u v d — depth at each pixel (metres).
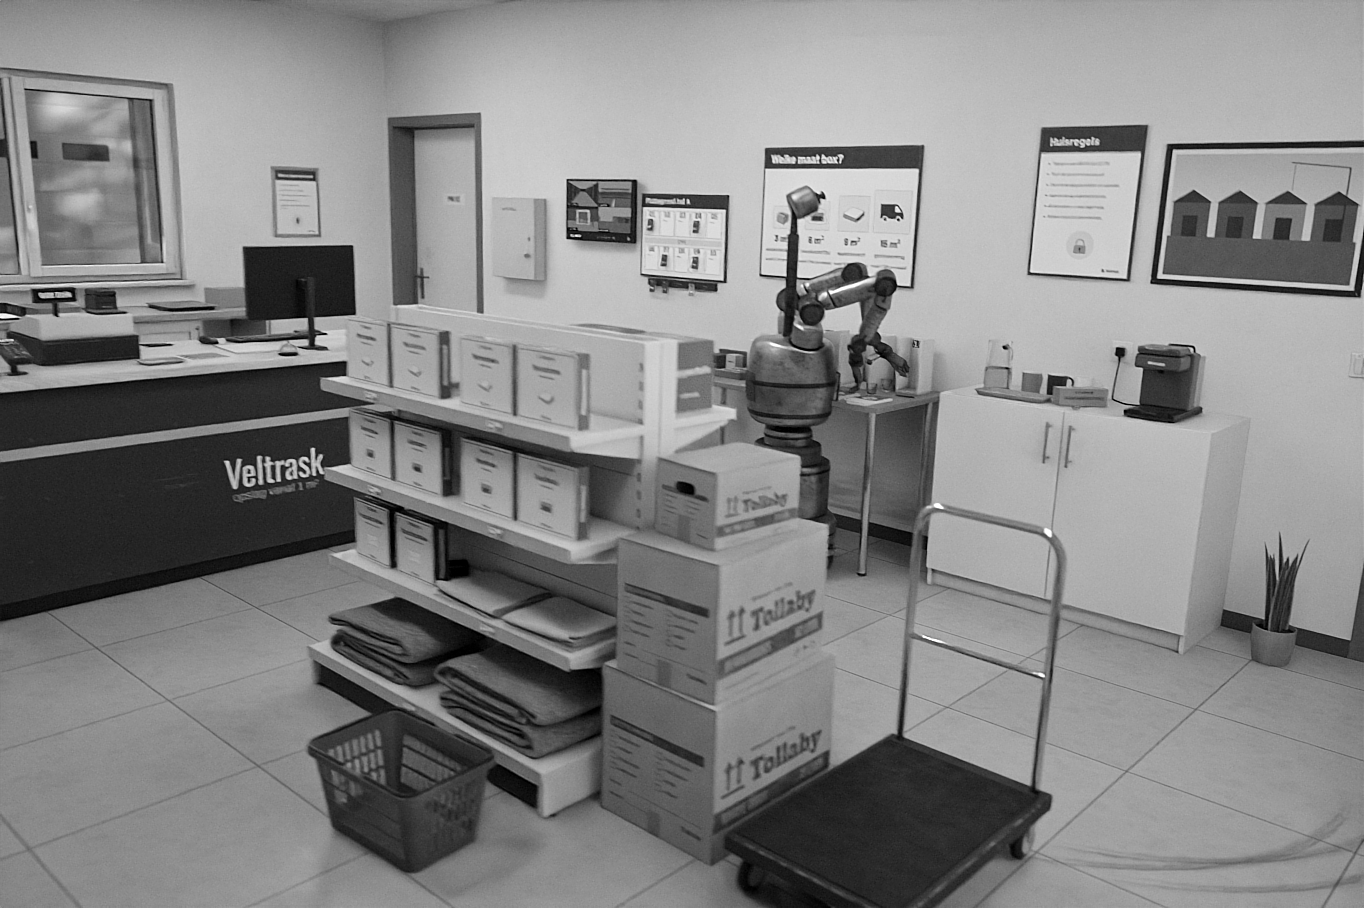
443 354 3.243
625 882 2.699
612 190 6.426
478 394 3.126
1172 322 4.474
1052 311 4.807
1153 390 4.307
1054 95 4.665
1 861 2.713
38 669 3.797
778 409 4.818
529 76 6.857
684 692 2.764
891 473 5.486
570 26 6.551
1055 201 4.712
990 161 4.899
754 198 5.814
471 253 7.777
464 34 7.222
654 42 6.126
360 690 3.559
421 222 8.125
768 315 5.863
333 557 3.686
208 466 4.648
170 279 7.117
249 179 7.307
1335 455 4.146
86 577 4.362
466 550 3.635
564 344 3.160
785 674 2.902
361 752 2.982
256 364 4.690
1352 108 3.949
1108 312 4.643
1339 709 3.768
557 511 2.965
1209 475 4.060
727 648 2.705
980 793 2.826
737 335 6.027
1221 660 4.158
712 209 5.998
